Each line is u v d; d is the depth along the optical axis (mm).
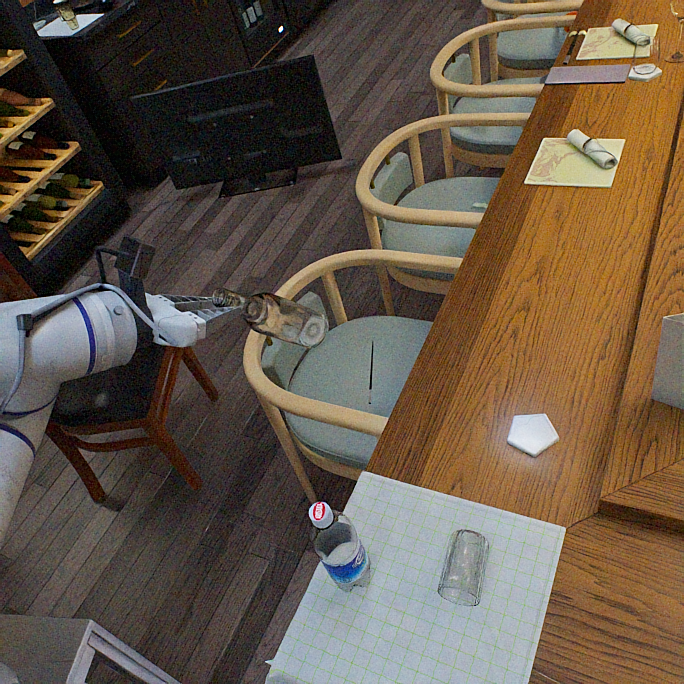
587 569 1008
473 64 2732
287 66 3065
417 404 1306
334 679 987
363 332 1926
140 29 3486
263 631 1845
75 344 716
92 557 2157
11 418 737
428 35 4328
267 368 1715
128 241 779
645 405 1127
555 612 977
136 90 3526
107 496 2319
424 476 1190
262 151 3382
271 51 4643
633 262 1427
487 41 4052
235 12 4137
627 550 1013
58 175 3547
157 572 2059
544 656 940
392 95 3873
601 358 1273
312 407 1482
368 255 1809
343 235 3037
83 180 3484
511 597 1006
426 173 3220
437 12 4554
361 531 1144
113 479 2365
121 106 3453
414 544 1104
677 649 905
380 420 1409
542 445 1162
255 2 4516
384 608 1042
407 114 3673
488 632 979
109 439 2508
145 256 772
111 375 2011
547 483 1122
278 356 1740
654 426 1096
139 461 2394
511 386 1280
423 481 1184
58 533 2261
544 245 1534
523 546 1056
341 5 5115
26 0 3523
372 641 1012
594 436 1161
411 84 3908
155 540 2142
